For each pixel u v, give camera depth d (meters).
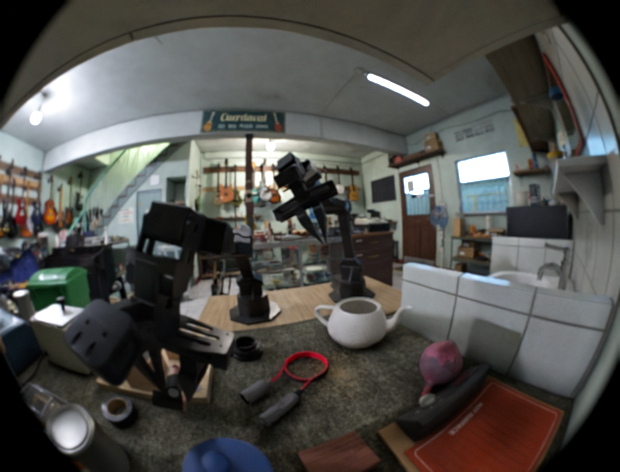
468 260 2.112
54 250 1.018
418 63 0.191
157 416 0.118
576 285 0.153
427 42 0.143
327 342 0.366
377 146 3.280
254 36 1.133
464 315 0.251
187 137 2.238
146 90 1.361
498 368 0.156
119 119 1.608
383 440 0.117
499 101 1.457
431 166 3.061
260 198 4.021
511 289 0.172
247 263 0.578
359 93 2.209
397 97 2.203
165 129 2.035
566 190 0.210
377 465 0.084
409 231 3.787
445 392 0.144
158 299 0.115
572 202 0.206
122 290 0.180
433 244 3.185
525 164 1.367
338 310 0.357
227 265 4.081
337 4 0.109
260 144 3.917
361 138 3.152
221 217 3.883
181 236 0.139
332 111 2.735
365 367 0.273
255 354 0.310
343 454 0.100
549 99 0.199
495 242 0.647
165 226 0.137
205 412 0.159
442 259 2.720
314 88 2.113
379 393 0.205
